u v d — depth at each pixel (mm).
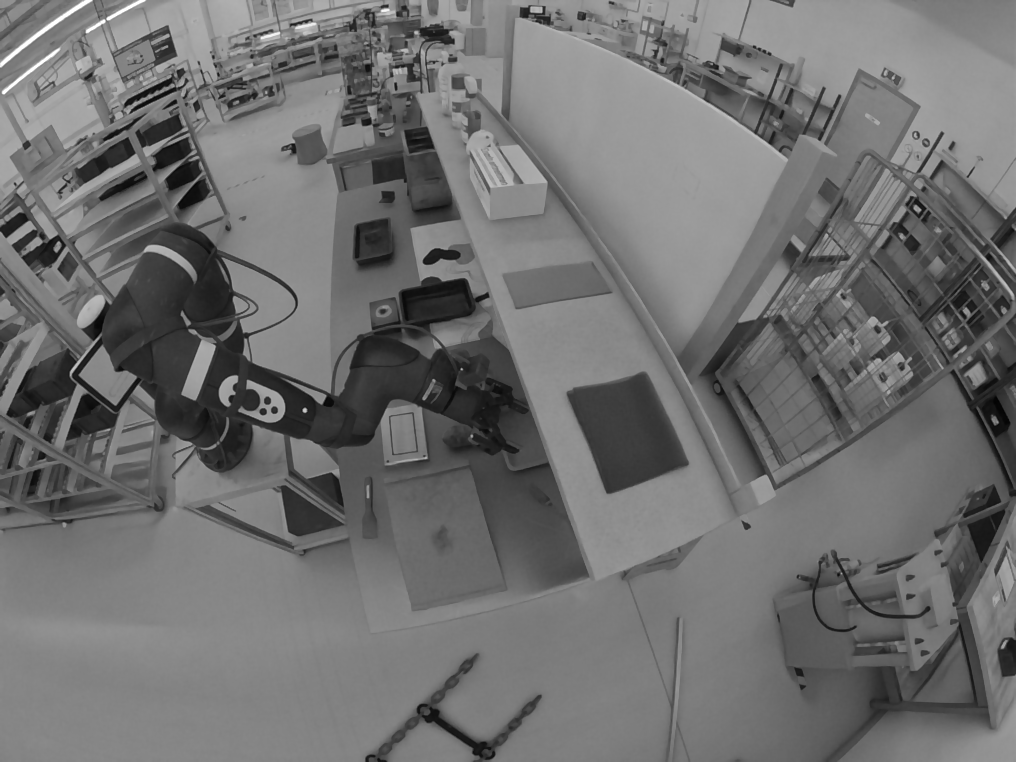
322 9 6303
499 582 736
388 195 1657
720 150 475
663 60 5893
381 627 784
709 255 585
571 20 8370
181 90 3927
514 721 1269
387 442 1031
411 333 1249
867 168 3321
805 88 3410
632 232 799
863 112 2980
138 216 2000
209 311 572
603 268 786
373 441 1046
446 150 1057
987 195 1793
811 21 2906
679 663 1413
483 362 632
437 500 823
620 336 691
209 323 483
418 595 709
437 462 1027
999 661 482
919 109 2186
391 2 1604
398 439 1038
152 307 367
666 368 659
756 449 1908
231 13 5280
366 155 2026
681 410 616
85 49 2243
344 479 981
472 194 915
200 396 436
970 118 1603
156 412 636
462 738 1202
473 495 834
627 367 656
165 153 1977
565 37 752
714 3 4274
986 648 544
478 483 1003
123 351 335
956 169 1849
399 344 650
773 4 3280
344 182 2177
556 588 865
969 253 2264
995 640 545
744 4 3750
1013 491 1699
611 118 721
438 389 662
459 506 819
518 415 1110
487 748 1183
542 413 602
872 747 833
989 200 1602
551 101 961
